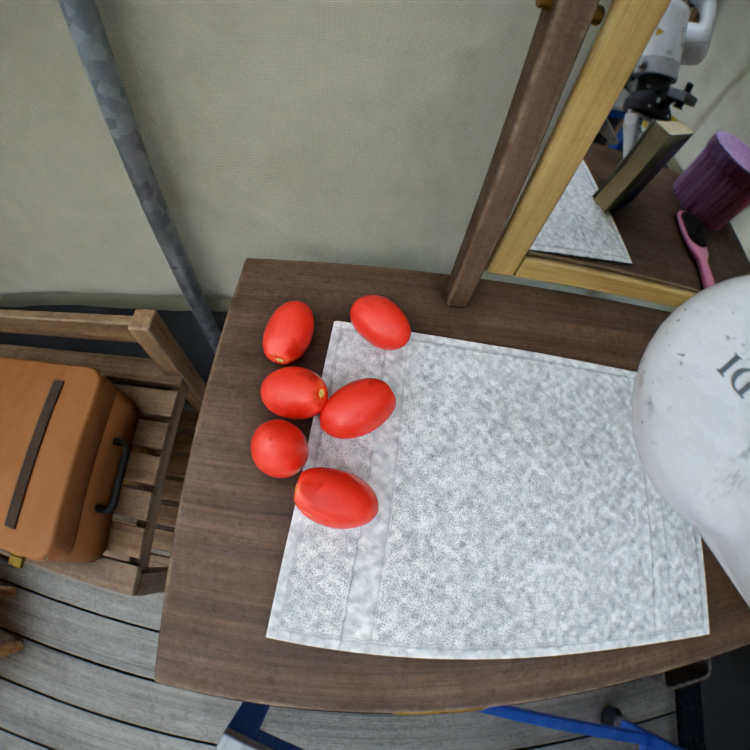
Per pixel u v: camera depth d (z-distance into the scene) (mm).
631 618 267
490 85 295
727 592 276
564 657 255
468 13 235
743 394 61
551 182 280
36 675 659
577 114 218
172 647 243
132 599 822
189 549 288
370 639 260
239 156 394
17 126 313
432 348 405
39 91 282
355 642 258
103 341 815
